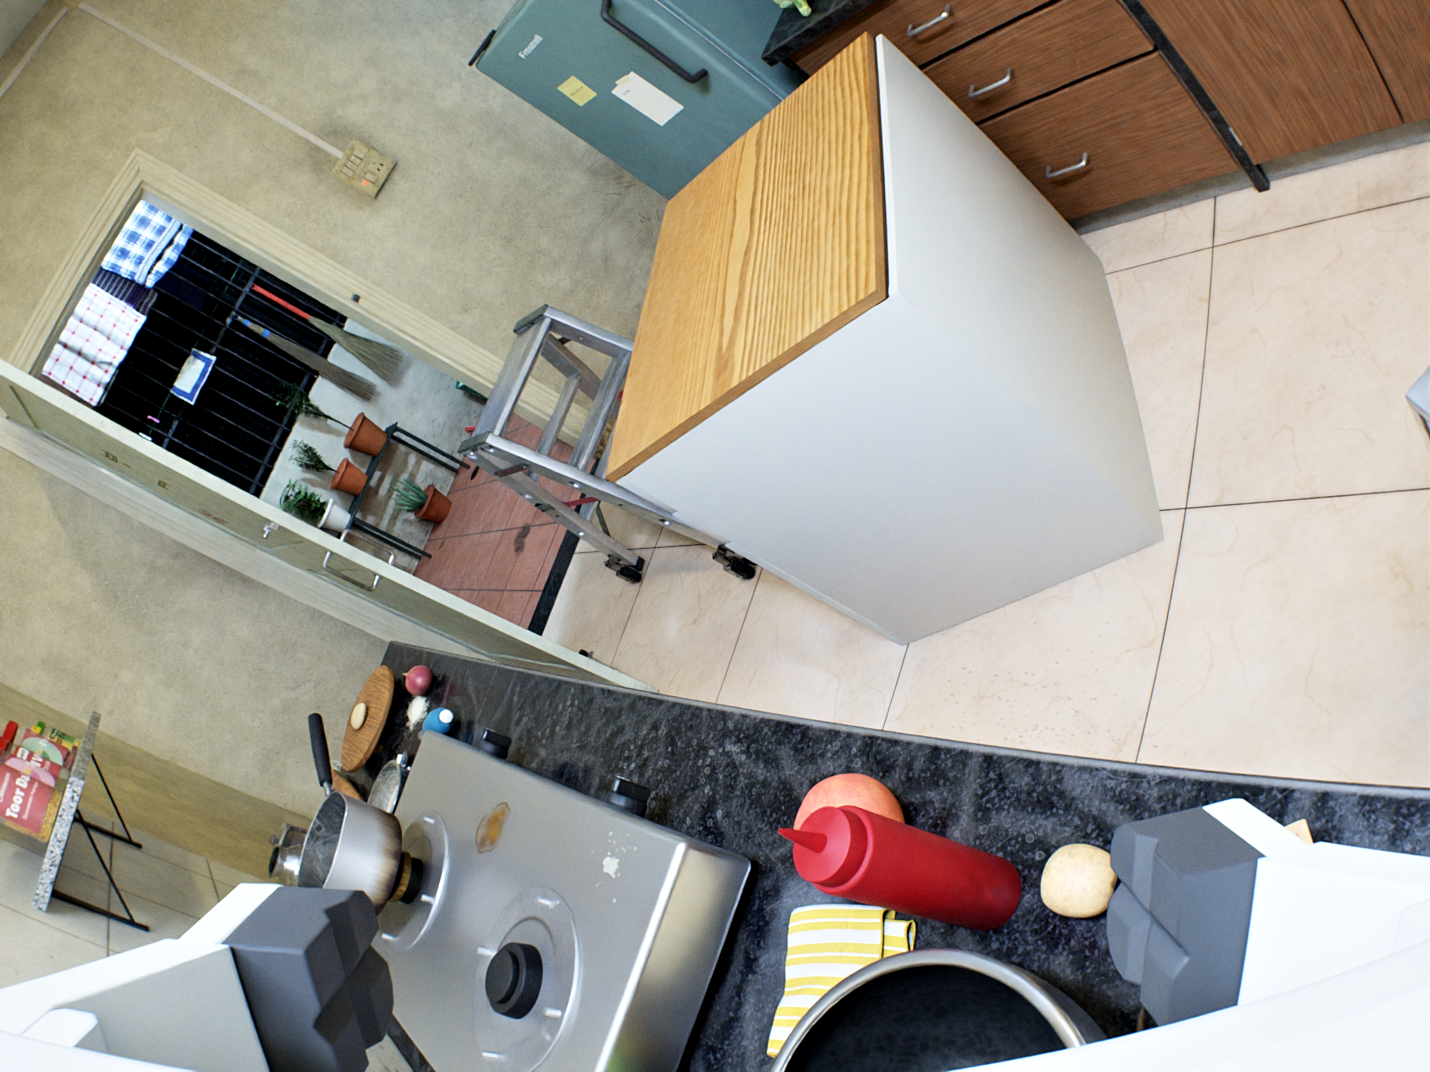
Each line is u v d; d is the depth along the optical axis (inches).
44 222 97.30
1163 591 59.81
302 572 117.97
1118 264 76.24
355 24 122.41
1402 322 50.87
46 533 97.40
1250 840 3.01
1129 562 63.22
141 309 149.48
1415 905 2.15
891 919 26.03
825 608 88.55
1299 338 57.90
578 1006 29.46
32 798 40.31
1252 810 3.25
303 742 115.10
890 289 47.36
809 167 60.00
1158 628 58.90
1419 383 25.74
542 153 139.77
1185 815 3.37
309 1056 2.99
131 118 103.76
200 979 2.81
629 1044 27.69
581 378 110.15
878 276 47.77
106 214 101.99
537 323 99.50
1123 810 21.99
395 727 68.58
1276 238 62.61
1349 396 52.85
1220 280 66.02
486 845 39.88
